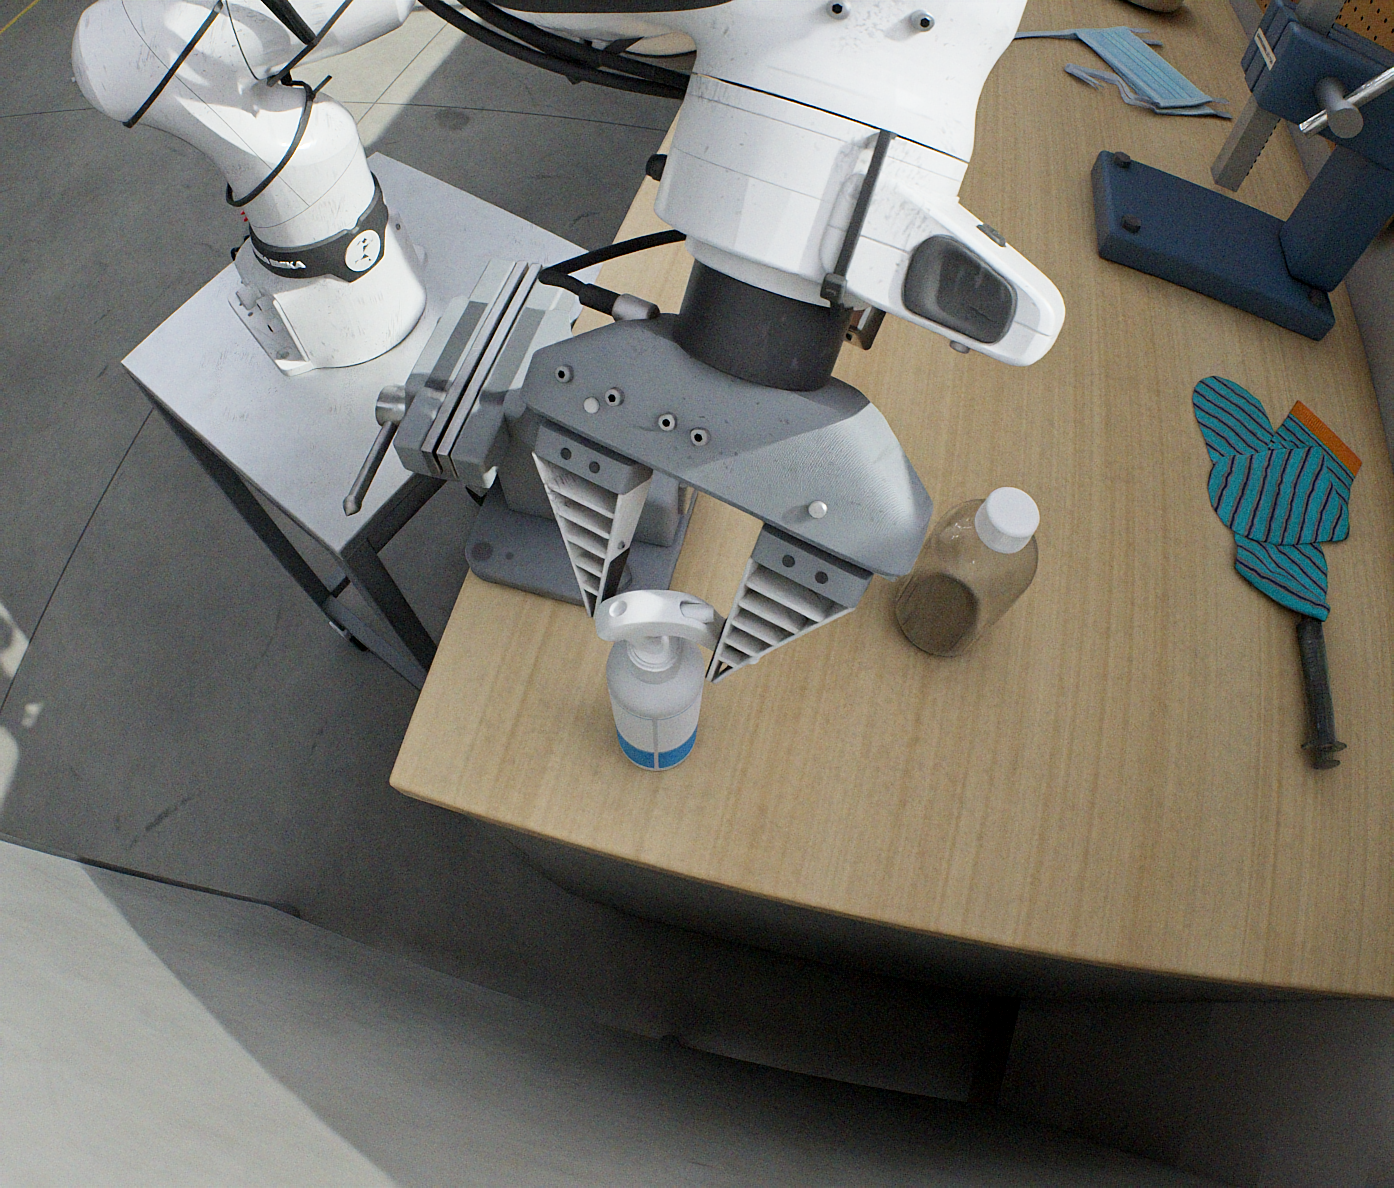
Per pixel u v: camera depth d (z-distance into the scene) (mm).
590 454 308
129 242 1930
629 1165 388
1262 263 639
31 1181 143
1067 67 800
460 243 796
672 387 275
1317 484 567
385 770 1383
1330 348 647
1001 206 693
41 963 332
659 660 355
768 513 280
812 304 243
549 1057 686
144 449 1645
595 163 1998
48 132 2221
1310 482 570
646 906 952
